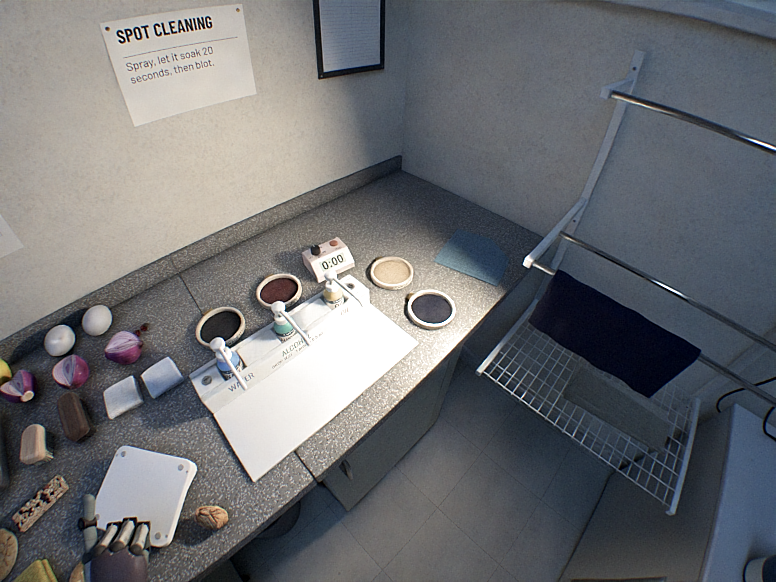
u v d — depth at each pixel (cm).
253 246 90.5
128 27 49.3
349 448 50.6
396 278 81.2
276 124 84.0
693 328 74.6
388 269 83.7
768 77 43.6
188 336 66.0
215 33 61.4
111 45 48.8
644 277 59.2
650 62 58.3
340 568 93.7
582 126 75.9
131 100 56.2
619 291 87.6
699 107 55.2
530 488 114.6
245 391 56.8
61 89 46.2
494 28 79.5
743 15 41.1
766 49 41.8
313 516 106.8
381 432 74.8
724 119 52.6
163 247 76.6
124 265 70.7
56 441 45.0
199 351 63.3
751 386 38.8
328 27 79.1
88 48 46.4
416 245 92.3
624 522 80.4
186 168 72.0
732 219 58.7
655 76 58.8
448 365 89.6
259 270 82.9
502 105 89.2
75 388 52.0
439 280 81.6
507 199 103.1
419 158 123.1
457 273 83.7
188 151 70.5
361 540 101.2
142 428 49.7
